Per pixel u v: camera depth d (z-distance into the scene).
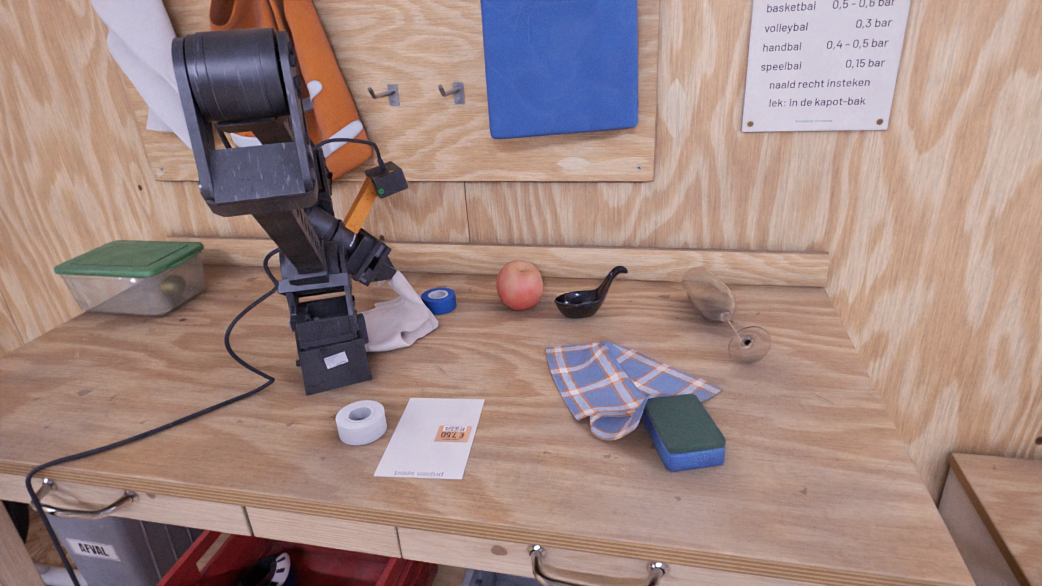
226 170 0.496
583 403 0.784
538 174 1.095
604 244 1.135
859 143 0.972
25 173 1.363
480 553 0.693
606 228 1.121
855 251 1.042
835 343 0.892
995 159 0.940
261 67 0.475
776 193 1.031
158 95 1.096
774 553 0.567
